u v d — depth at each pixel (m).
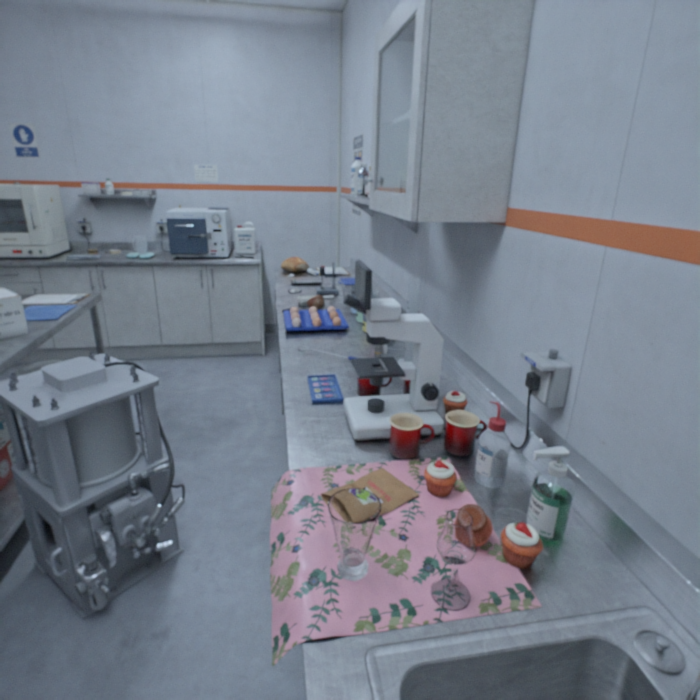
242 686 1.532
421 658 0.699
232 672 1.575
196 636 1.695
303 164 4.466
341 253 4.688
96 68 3.934
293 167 4.460
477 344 1.639
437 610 0.779
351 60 3.778
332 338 2.101
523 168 1.304
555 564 0.880
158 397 3.511
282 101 4.256
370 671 0.677
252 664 1.602
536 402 1.282
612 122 0.963
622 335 0.957
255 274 4.101
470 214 1.381
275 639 0.764
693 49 0.776
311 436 1.298
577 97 1.068
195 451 2.834
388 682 0.664
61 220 4.126
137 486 1.896
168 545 1.901
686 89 0.791
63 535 1.642
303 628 0.741
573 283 1.106
